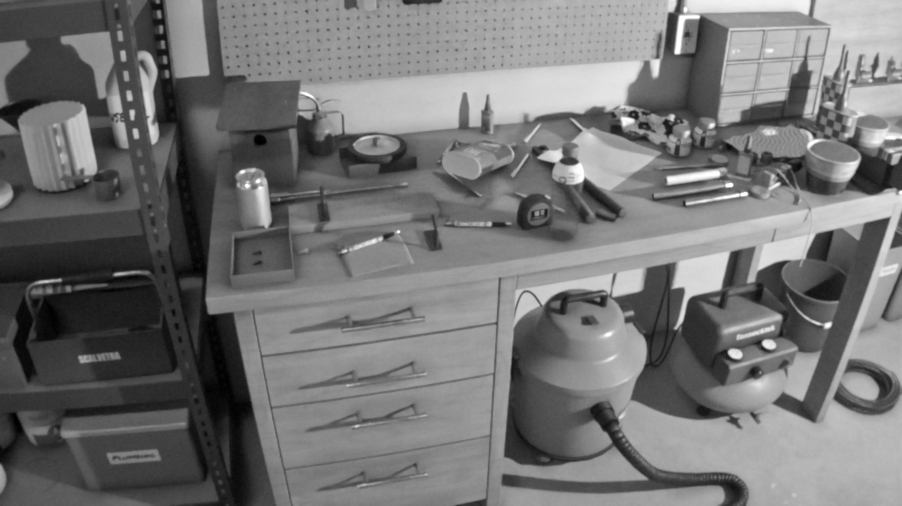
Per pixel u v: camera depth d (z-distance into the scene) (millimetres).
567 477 1914
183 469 1695
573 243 1429
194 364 1477
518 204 1573
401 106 1885
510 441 2045
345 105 1841
